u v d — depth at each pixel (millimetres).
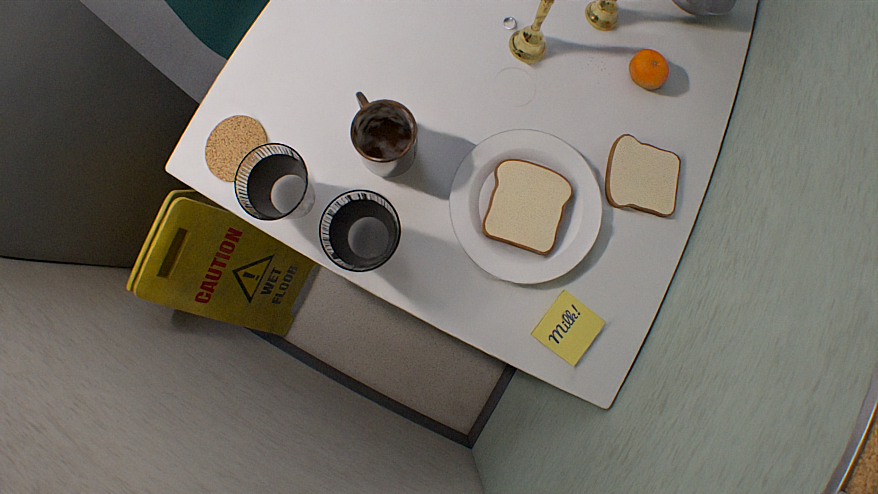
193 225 834
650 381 589
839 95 415
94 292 787
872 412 214
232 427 667
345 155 670
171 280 832
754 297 455
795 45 556
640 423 553
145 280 765
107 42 656
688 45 716
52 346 510
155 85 858
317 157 668
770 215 490
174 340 852
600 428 648
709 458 388
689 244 677
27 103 536
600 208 660
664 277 673
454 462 1064
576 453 672
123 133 830
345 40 688
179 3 712
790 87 540
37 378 421
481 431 1247
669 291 671
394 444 996
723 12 674
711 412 428
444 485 889
